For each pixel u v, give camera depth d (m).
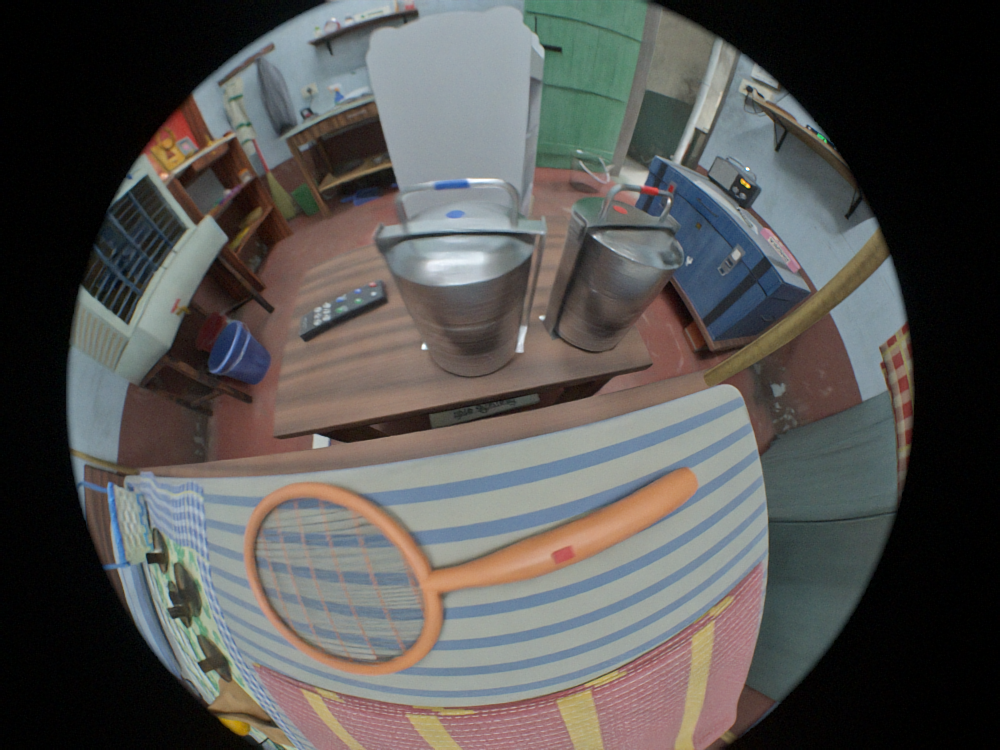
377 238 0.160
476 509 0.168
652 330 0.823
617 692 0.087
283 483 0.177
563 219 0.432
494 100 0.316
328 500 0.168
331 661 0.099
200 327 0.672
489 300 0.172
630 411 0.267
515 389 0.301
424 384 0.305
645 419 0.194
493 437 0.261
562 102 0.806
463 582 0.131
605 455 0.179
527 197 0.777
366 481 0.179
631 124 0.879
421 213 0.180
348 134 0.909
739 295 0.474
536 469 0.178
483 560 0.140
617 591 0.139
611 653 0.115
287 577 0.135
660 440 0.181
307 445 0.690
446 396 0.299
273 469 0.245
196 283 0.358
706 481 0.165
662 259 0.160
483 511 0.168
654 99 0.861
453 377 0.307
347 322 0.345
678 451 0.177
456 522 0.165
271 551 0.146
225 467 0.241
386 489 0.174
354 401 0.299
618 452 0.180
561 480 0.174
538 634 0.130
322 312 0.330
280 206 1.143
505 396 0.312
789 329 0.121
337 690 0.089
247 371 0.683
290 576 0.139
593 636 0.125
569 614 0.135
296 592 0.126
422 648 0.112
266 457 0.251
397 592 0.138
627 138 1.014
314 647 0.108
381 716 0.076
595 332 0.269
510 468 0.180
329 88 0.451
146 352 0.215
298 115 0.555
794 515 0.162
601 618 0.131
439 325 0.199
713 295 0.588
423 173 0.569
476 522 0.165
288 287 0.973
